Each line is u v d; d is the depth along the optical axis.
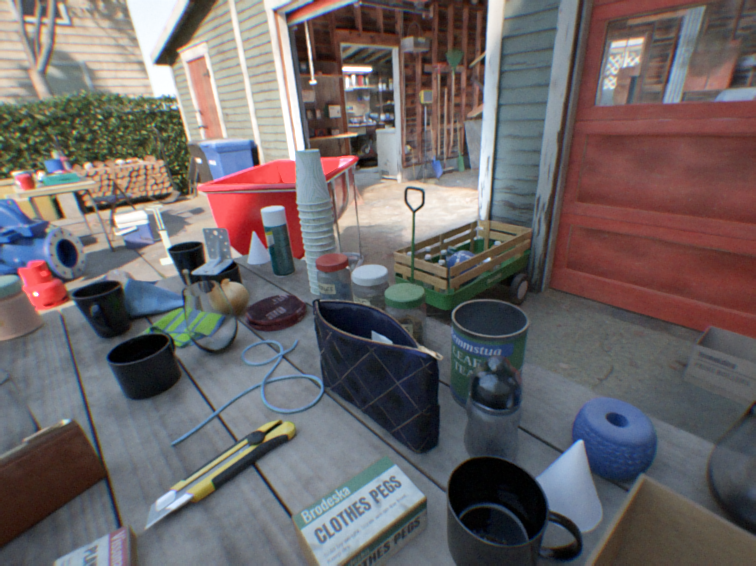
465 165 7.620
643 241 2.127
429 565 0.371
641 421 0.432
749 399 1.562
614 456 0.417
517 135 2.320
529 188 2.383
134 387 0.603
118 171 5.812
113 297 0.771
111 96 5.923
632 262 2.205
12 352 0.772
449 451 0.492
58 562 0.372
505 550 0.315
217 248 0.953
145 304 0.865
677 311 2.110
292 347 0.722
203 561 0.387
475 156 7.373
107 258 3.793
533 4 2.018
